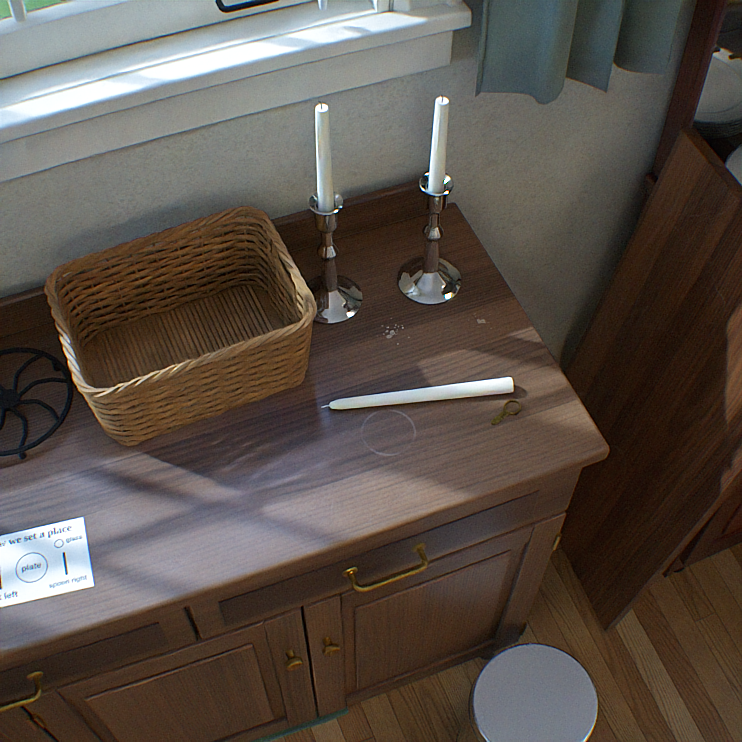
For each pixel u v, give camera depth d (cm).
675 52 153.3
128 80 119.0
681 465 171.1
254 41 123.9
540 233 177.9
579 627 207.2
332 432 132.0
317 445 130.8
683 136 153.9
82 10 117.2
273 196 146.8
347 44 124.2
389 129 144.8
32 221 133.1
